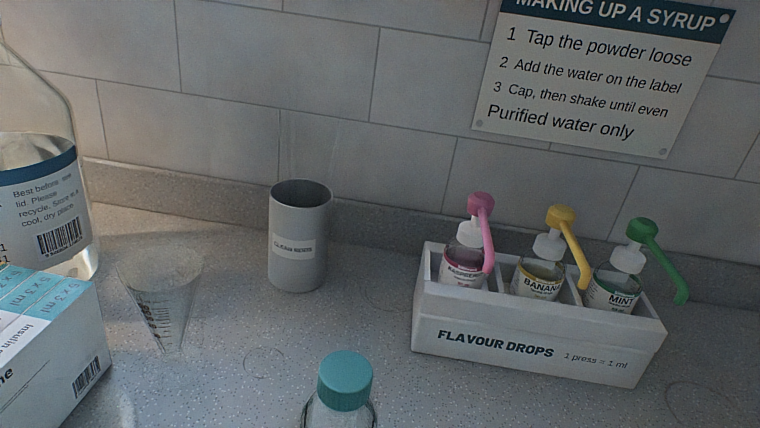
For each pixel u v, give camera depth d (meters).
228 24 0.491
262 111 0.533
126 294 0.475
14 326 0.312
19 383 0.301
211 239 0.573
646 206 0.538
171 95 0.536
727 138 0.492
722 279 0.565
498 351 0.441
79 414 0.360
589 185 0.533
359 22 0.476
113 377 0.391
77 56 0.526
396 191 0.563
